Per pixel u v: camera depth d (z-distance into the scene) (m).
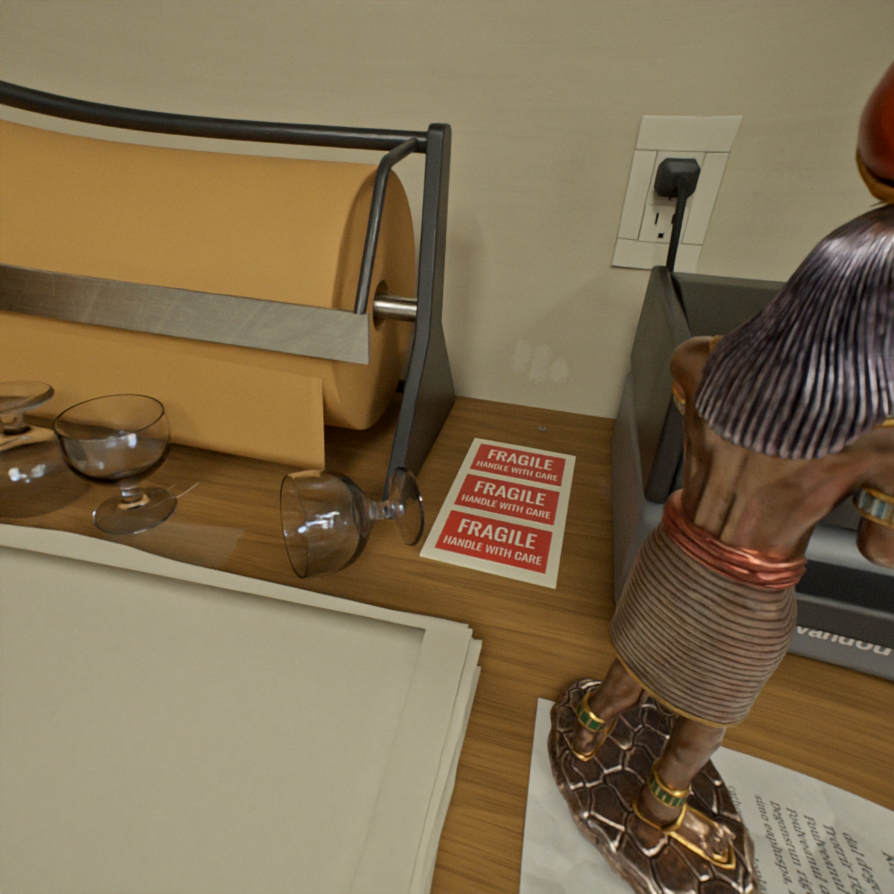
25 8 0.550
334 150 0.532
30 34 0.559
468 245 0.542
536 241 0.525
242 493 0.441
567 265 0.529
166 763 0.232
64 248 0.391
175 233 0.375
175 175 0.392
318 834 0.212
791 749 0.286
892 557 0.147
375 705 0.257
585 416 0.574
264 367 0.389
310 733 0.244
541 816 0.251
